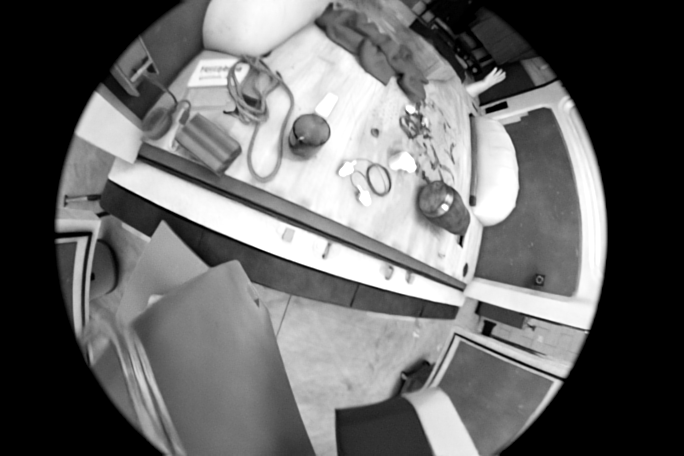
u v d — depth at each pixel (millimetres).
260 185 341
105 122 98
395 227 473
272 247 394
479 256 712
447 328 1695
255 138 324
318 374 1075
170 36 113
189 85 245
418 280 578
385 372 1337
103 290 392
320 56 367
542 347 947
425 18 648
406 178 486
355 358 1188
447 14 474
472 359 538
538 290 374
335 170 401
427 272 557
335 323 1106
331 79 385
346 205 415
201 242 355
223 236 380
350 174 416
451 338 703
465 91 742
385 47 385
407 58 485
